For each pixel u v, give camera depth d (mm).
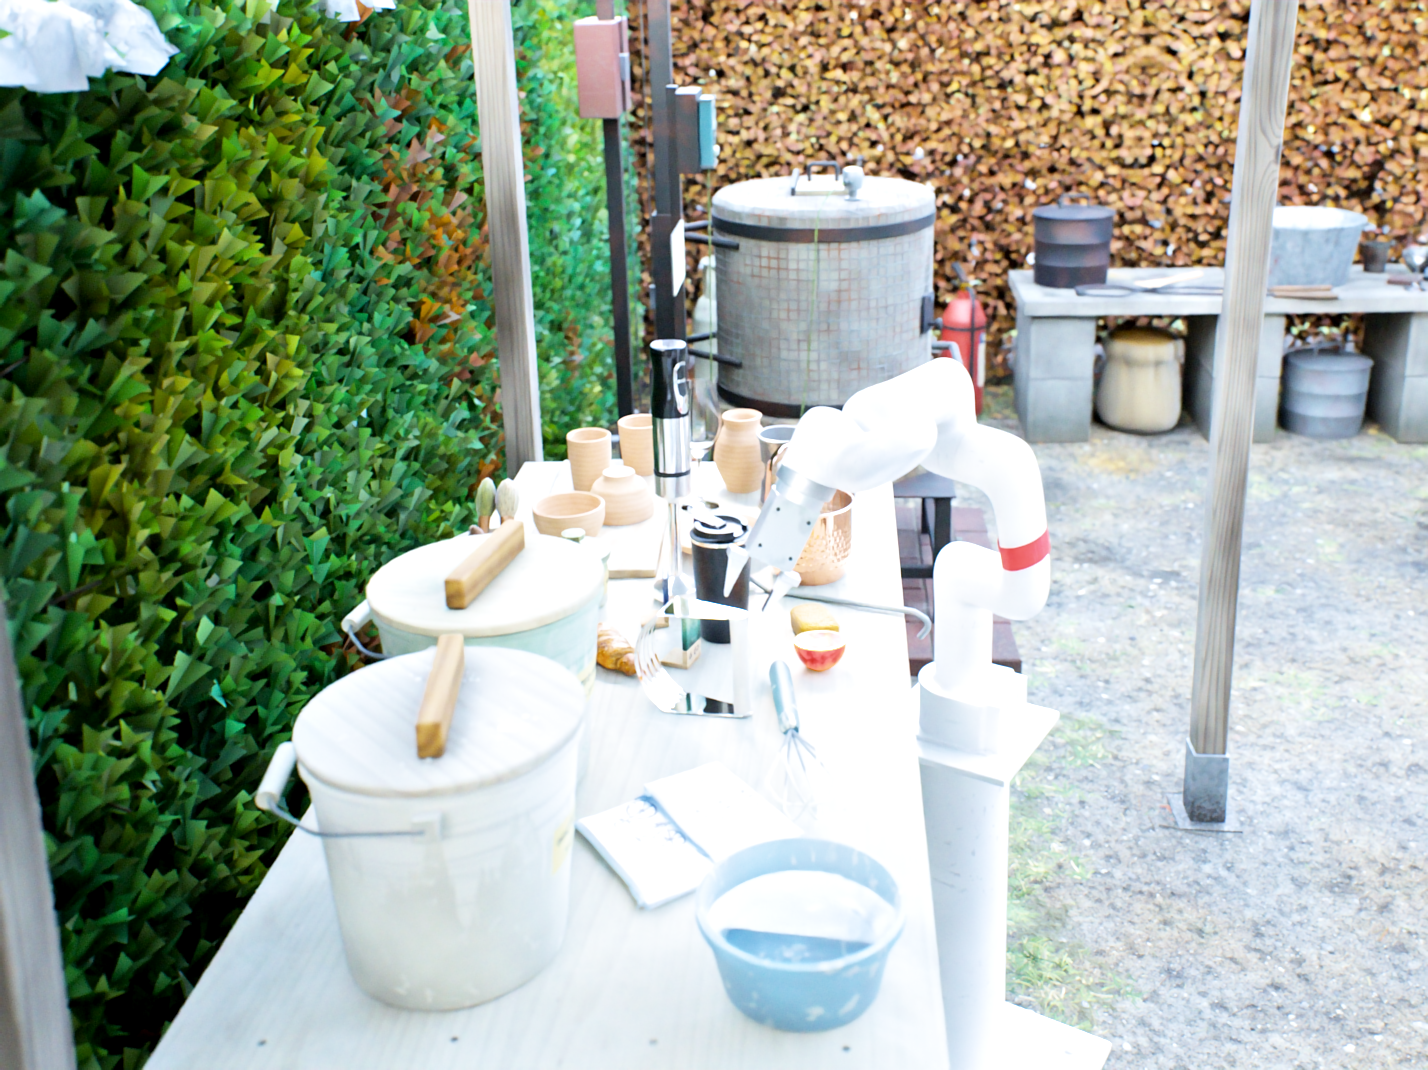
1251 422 2753
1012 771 2060
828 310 3565
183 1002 1980
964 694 2109
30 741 1526
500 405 3473
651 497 2524
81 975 1594
